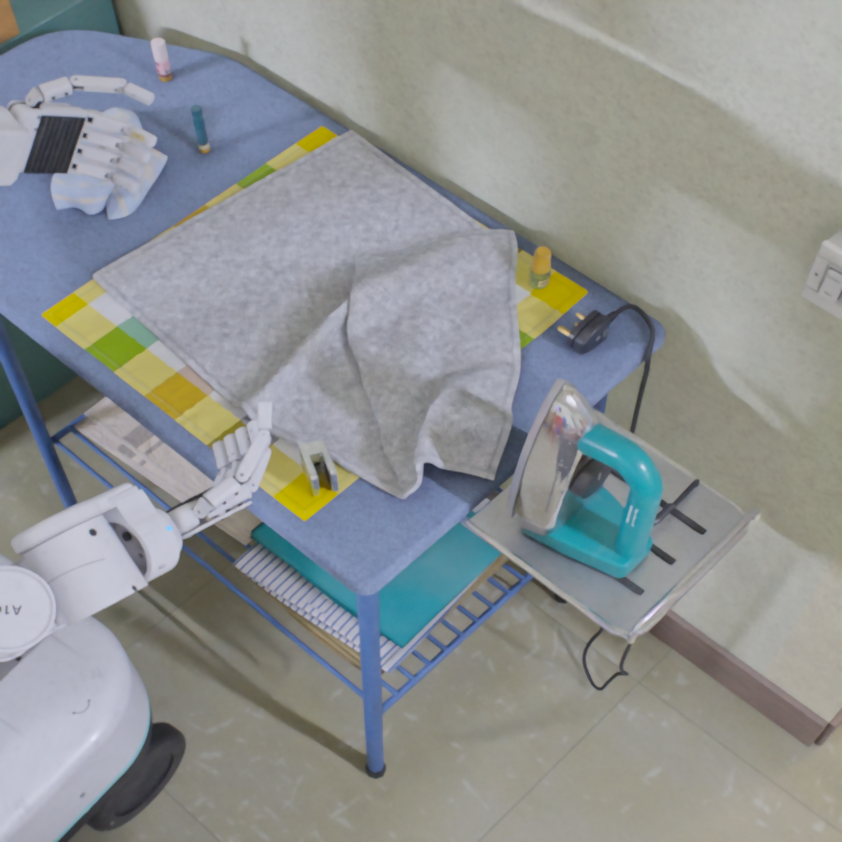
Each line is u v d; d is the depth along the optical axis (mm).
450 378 1507
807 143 1241
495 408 1445
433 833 2015
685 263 1489
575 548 1381
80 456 2390
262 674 2159
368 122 1738
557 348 1536
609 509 1403
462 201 1663
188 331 1545
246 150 1713
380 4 1545
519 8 1386
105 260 1612
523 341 1541
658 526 1429
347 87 1714
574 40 1363
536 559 1408
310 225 1635
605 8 1301
